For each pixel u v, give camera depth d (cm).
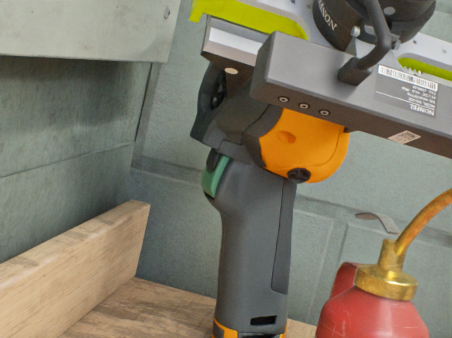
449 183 79.1
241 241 65.9
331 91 45.8
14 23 41.9
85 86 65.9
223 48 54.2
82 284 65.8
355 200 80.6
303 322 82.6
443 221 79.5
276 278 67.4
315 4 52.6
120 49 59.4
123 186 83.3
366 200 80.5
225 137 63.4
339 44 51.8
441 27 77.8
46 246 59.8
